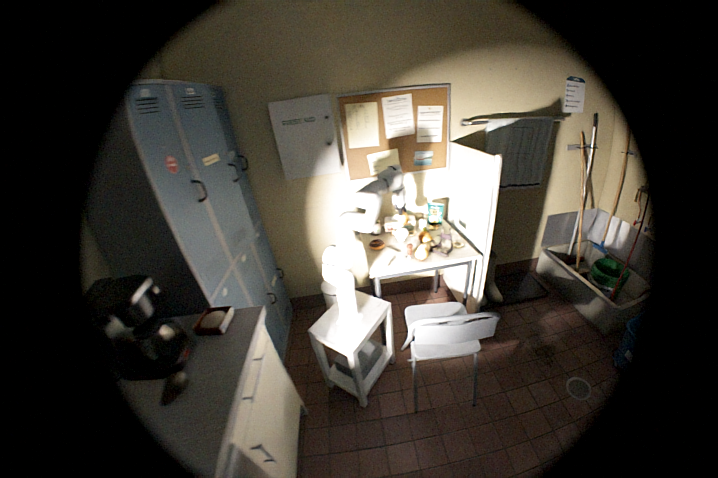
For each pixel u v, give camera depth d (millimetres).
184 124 971
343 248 1171
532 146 1676
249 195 1643
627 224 1827
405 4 1279
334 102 1517
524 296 2103
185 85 953
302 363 1798
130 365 699
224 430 592
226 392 691
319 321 1383
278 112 1378
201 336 898
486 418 1320
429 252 1545
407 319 1468
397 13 1302
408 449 1240
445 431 1296
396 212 1934
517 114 1659
